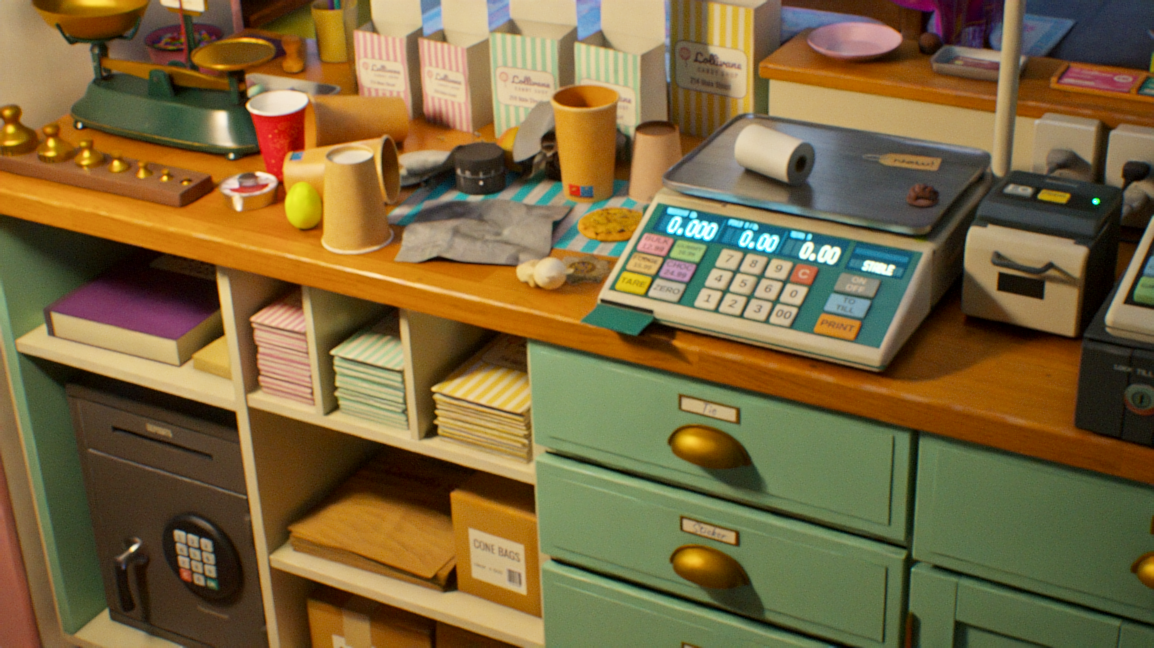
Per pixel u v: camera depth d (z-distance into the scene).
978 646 2.017
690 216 2.102
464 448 2.317
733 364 1.986
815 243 2.031
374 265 2.214
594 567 2.244
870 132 2.224
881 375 1.932
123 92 2.600
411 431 2.332
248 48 2.528
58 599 2.877
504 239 2.248
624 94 2.424
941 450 1.919
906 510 1.977
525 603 2.431
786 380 1.960
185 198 2.386
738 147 2.122
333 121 2.478
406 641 2.590
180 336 2.551
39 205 2.438
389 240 2.268
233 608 2.753
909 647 2.051
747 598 2.141
